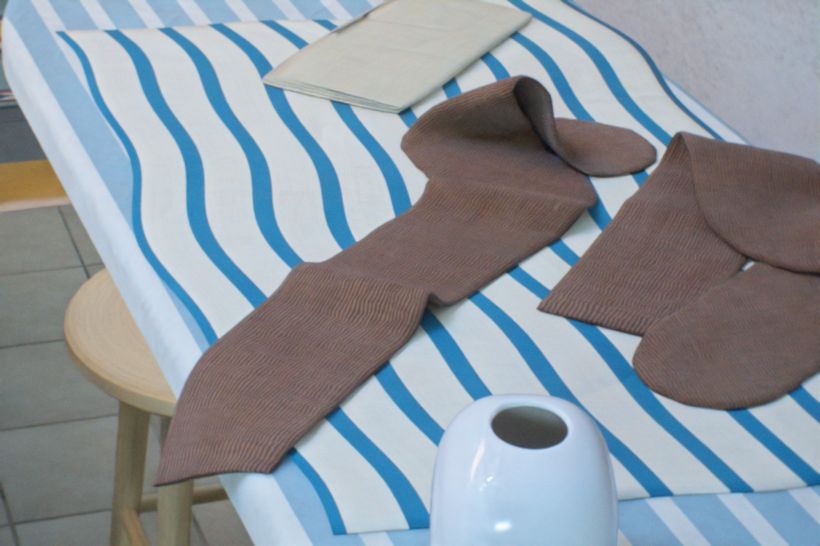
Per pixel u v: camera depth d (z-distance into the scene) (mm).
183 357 937
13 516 2335
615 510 731
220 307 968
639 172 1126
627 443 878
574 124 1174
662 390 915
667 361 936
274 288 988
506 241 1038
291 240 1034
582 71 1253
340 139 1148
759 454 875
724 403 907
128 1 1329
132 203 1063
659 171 1120
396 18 1304
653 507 838
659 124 1185
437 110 1137
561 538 712
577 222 1068
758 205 1081
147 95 1189
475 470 721
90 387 2592
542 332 962
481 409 749
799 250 1035
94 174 1098
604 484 726
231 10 1323
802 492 853
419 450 866
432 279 998
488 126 1138
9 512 2344
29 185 3084
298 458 856
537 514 711
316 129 1159
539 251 1036
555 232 1049
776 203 1086
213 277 995
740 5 1473
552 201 1063
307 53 1242
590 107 1204
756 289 1003
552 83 1235
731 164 1103
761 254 1031
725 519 833
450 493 725
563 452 724
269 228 1045
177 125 1153
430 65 1234
